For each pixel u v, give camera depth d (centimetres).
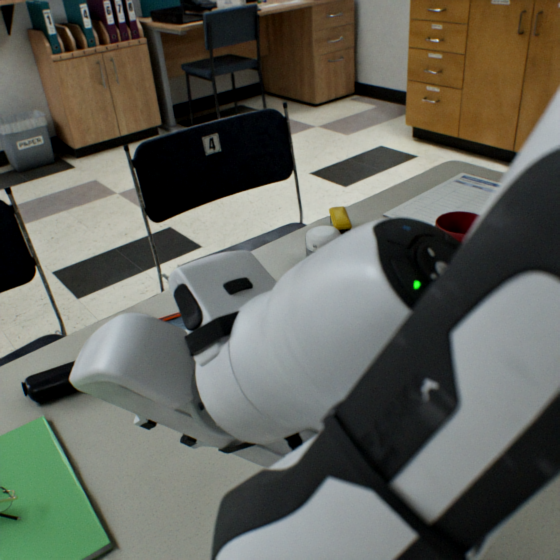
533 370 15.3
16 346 215.5
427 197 122.6
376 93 453.9
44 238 290.2
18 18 359.9
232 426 36.2
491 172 132.2
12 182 359.7
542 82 287.9
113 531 60.7
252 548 22.9
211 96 464.9
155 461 68.2
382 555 19.4
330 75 442.6
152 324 40.5
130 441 71.1
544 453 15.6
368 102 450.0
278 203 305.1
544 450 15.6
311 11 411.2
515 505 16.6
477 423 16.4
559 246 14.5
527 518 58.5
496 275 15.5
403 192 126.6
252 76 482.5
